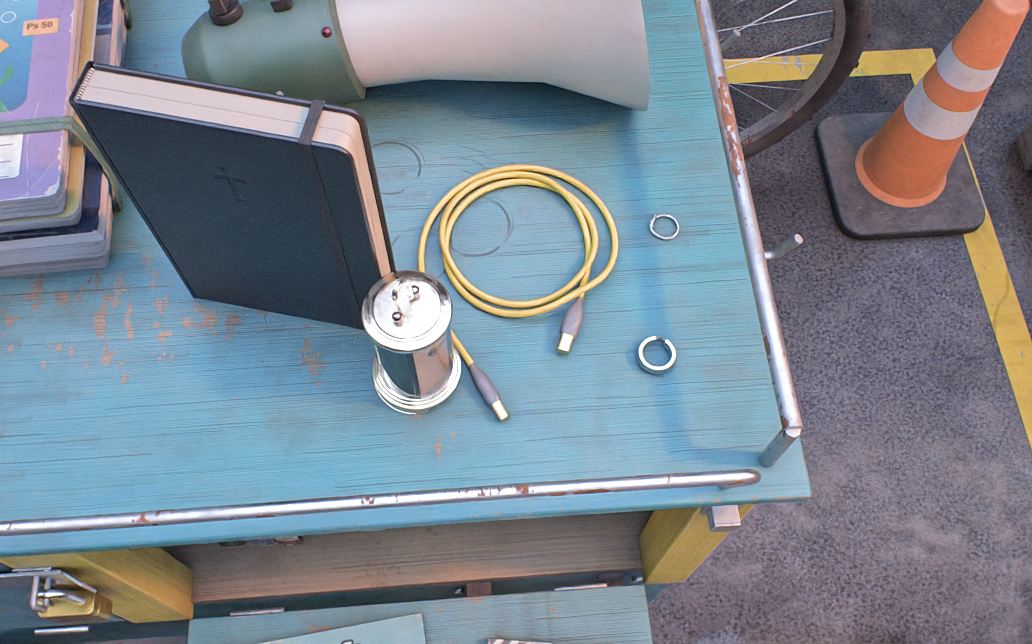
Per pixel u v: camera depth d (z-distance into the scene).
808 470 1.568
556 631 0.893
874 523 1.530
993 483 1.561
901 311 1.697
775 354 0.571
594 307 0.657
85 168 0.638
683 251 0.677
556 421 0.620
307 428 0.617
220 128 0.463
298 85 0.661
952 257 1.745
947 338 1.674
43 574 0.685
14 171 0.580
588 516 0.951
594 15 0.606
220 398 0.625
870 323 1.686
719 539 0.771
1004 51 1.465
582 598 0.906
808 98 1.601
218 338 0.644
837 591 1.484
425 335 0.537
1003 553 1.511
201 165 0.497
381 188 0.698
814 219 1.779
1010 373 1.645
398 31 0.648
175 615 0.893
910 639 1.453
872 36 1.973
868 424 1.603
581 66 0.641
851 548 1.513
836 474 1.565
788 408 0.556
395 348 0.535
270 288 0.617
